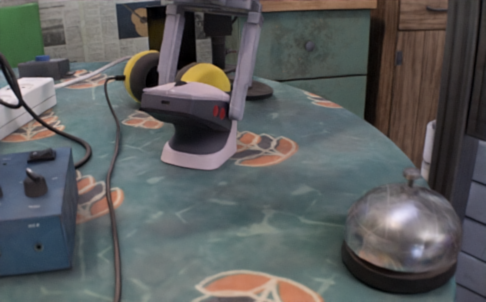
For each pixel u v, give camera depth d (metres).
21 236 0.326
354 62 1.626
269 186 0.463
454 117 0.780
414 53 1.613
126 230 0.399
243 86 0.493
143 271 0.350
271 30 1.519
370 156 0.519
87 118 0.647
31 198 0.346
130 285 0.335
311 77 1.612
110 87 0.777
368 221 0.323
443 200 0.331
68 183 0.385
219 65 0.826
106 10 1.595
